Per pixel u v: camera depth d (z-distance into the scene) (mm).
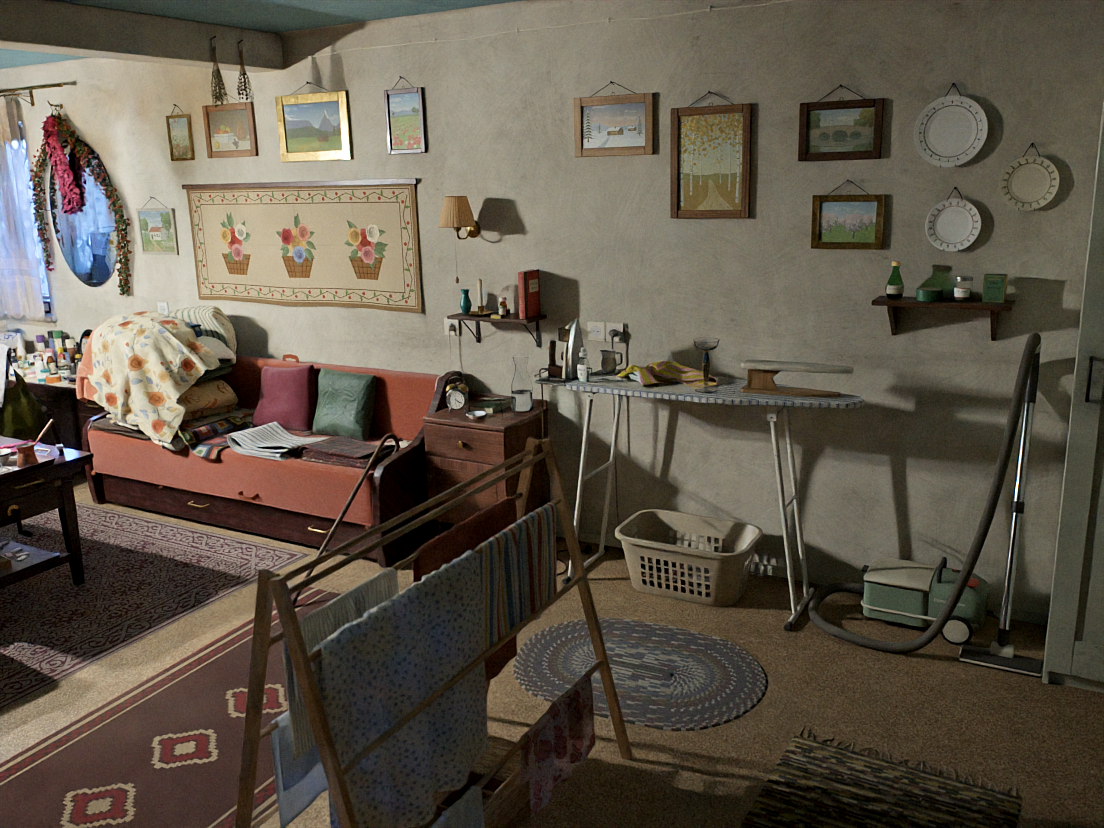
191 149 5100
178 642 3574
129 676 3338
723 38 3612
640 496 4241
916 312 3493
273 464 4353
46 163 5682
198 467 4617
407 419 4595
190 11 3964
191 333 4819
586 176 4019
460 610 2269
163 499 4870
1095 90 3071
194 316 5082
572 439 4349
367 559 4297
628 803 2592
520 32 4019
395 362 4760
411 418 4582
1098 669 3008
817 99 3495
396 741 2112
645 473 4202
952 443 3534
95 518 4912
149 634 3637
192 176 5166
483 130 4214
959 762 2725
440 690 2136
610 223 4014
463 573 2263
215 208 5124
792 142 3573
